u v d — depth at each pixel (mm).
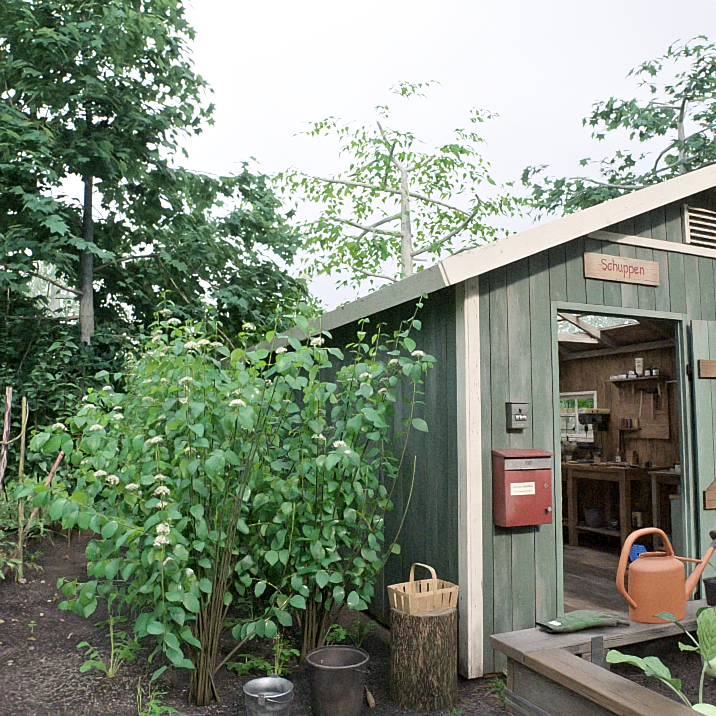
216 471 2659
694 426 4014
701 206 4230
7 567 5468
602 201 17704
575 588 5125
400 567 3998
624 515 6242
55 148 6969
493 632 3325
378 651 3733
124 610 4496
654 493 6156
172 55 6838
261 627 3158
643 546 5726
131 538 3009
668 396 6561
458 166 14604
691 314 4094
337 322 4480
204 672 3005
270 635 3179
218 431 3069
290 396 3966
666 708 1166
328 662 3041
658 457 6654
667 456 6548
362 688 2873
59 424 3382
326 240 14107
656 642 1740
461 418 3383
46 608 4499
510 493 3301
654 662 1379
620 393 7153
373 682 3279
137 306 8701
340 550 4923
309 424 4017
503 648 1547
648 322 6284
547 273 3664
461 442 3373
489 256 3261
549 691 1431
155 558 2740
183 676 3321
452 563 3445
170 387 3251
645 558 1716
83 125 6706
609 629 1632
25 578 5345
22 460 5466
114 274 8850
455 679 3040
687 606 1823
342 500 3475
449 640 3014
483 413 3413
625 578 5432
